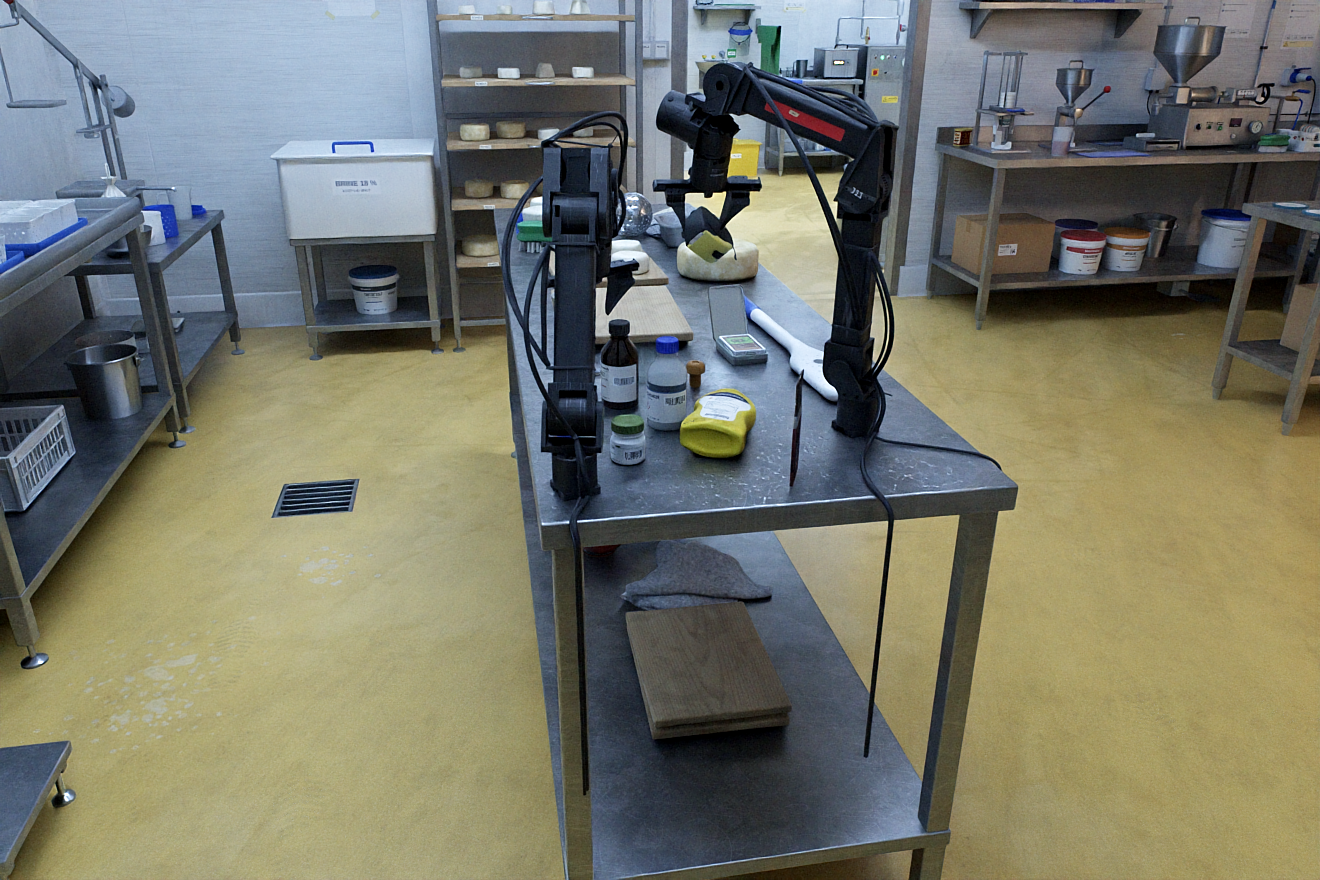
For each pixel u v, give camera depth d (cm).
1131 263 512.7
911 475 139.4
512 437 373.6
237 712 227.2
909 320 516.2
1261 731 222.1
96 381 329.1
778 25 965.0
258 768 210.4
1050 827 195.8
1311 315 359.9
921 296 559.6
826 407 163.2
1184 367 449.2
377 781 207.0
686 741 183.1
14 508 273.1
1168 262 533.8
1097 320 517.1
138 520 312.2
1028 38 516.9
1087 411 399.5
